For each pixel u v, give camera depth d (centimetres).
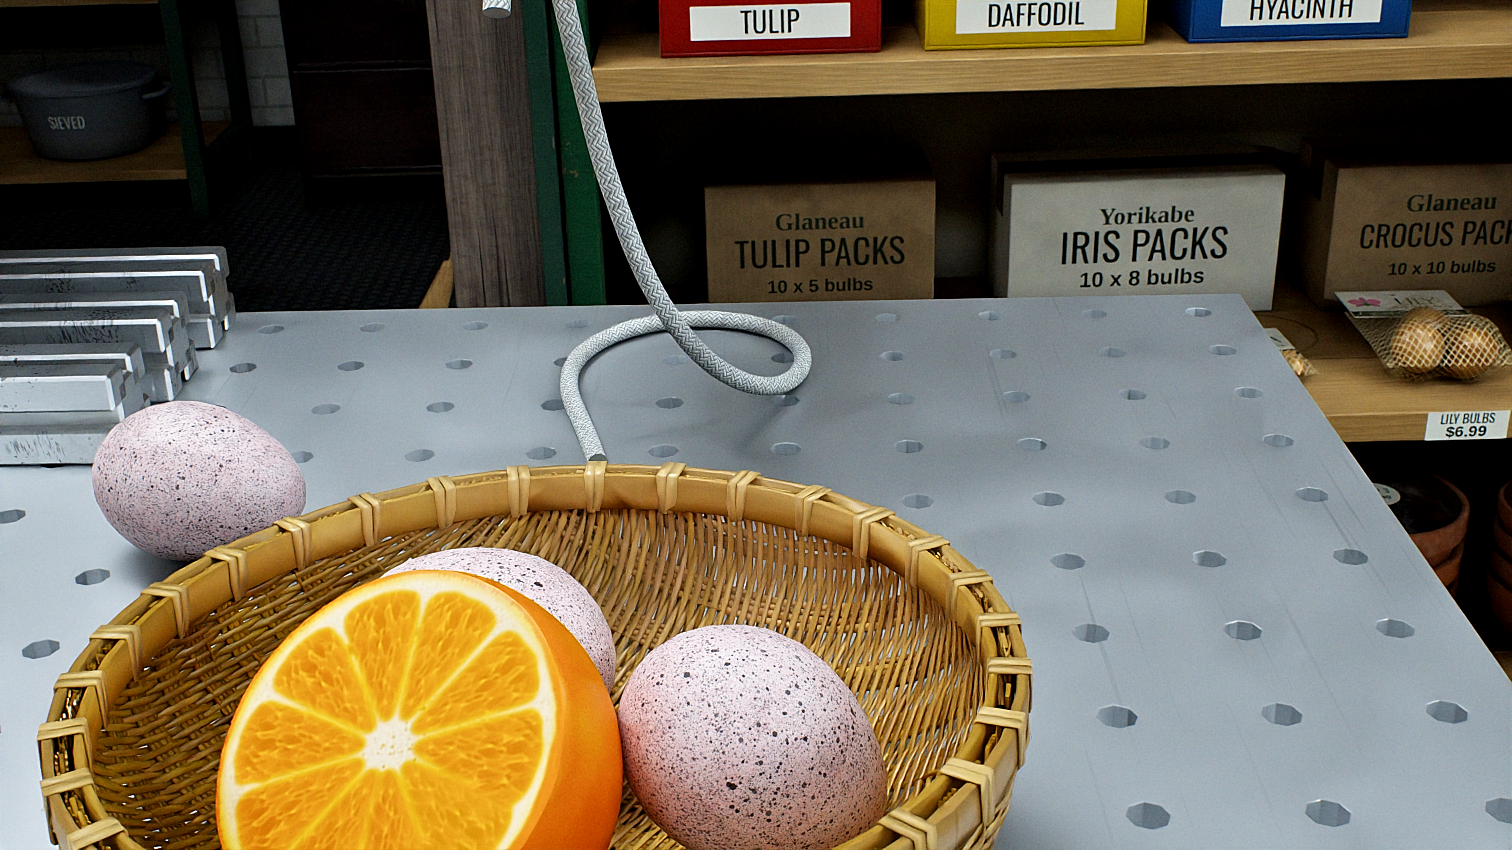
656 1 182.5
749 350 83.0
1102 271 193.0
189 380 81.3
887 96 200.1
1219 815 49.9
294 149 441.8
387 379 80.8
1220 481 69.2
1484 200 190.5
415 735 41.5
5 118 437.8
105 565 65.1
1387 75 156.4
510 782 40.0
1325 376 178.8
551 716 40.5
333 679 43.0
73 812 38.0
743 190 188.5
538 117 155.7
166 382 78.4
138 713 46.5
